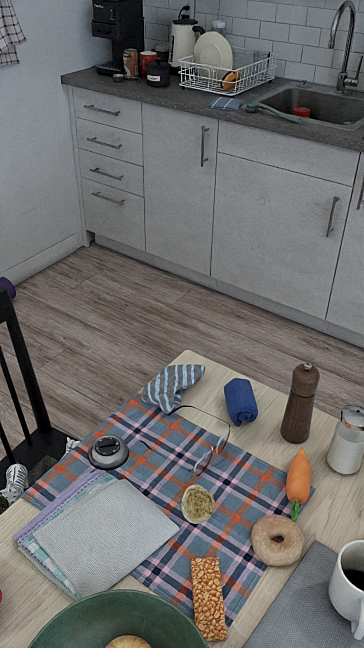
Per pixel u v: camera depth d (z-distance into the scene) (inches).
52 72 101.00
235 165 91.71
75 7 99.97
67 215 117.60
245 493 38.55
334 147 80.51
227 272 104.09
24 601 32.44
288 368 93.08
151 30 115.08
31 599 32.54
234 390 43.80
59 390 88.10
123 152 104.60
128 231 114.32
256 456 41.19
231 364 93.67
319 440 42.51
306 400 39.63
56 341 97.88
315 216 87.72
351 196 83.08
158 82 96.47
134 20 99.75
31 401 55.32
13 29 87.54
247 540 35.68
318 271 92.36
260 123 83.93
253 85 99.11
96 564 33.41
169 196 103.28
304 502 37.44
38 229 112.22
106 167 109.08
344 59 92.54
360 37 92.87
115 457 39.87
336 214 85.46
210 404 45.39
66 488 38.66
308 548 35.38
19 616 31.76
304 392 39.14
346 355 95.99
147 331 100.50
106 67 102.51
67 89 105.07
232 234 99.05
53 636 29.10
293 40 99.44
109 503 36.65
